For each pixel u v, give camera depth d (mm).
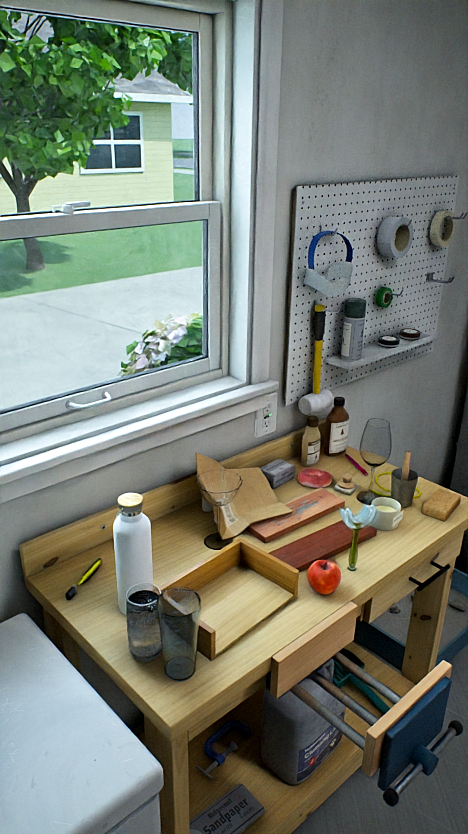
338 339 1944
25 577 1436
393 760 1112
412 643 1980
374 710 1925
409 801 1898
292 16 1475
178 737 1107
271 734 1685
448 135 2032
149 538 1271
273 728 1670
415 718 1120
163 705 1122
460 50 1936
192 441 1692
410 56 1792
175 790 1225
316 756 1708
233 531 1594
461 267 2346
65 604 1354
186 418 1595
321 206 1709
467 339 2555
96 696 1176
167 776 1223
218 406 1659
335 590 1407
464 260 2344
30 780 1023
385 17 1678
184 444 1676
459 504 1737
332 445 1956
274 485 1790
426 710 1146
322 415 2051
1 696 1172
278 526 1595
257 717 1896
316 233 1729
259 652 1238
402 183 1914
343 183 1739
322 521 1652
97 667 1720
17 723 1120
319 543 1534
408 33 1757
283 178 1615
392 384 2279
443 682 1185
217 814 1603
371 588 1427
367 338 2046
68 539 1478
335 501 1705
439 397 2550
